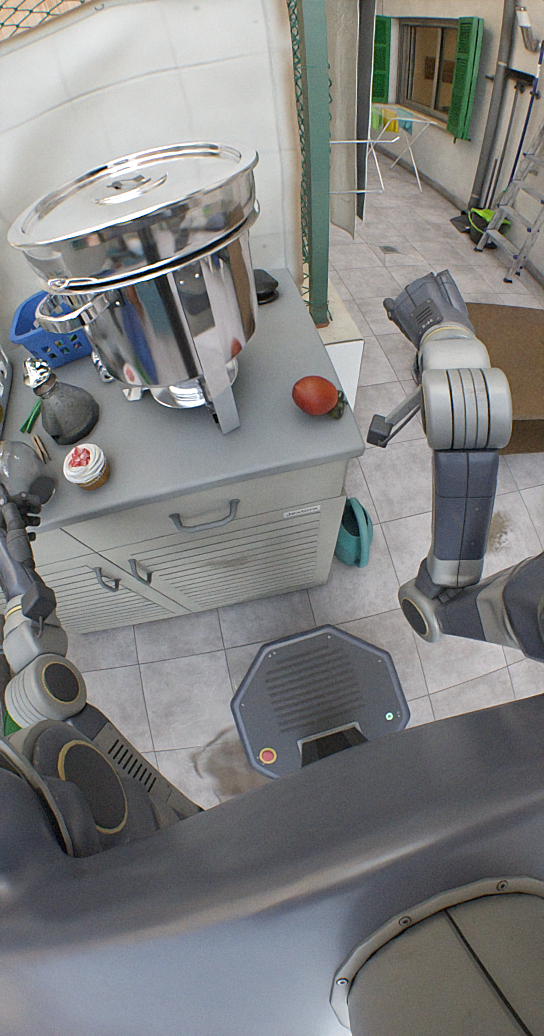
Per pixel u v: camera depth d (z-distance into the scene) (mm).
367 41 325
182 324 365
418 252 2145
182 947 59
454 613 399
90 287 292
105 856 116
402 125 2134
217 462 549
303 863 72
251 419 571
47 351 646
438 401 259
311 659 1100
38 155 382
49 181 453
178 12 198
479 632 360
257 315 458
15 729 1222
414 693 1264
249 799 124
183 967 56
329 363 601
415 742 120
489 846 63
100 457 529
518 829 64
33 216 284
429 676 1280
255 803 118
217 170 271
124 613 1190
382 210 2407
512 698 1214
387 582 1411
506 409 243
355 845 72
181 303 341
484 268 2074
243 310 409
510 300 1942
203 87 356
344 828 80
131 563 781
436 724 132
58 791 149
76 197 290
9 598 360
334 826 82
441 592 453
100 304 307
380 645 1335
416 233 2251
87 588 887
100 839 165
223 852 89
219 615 1417
